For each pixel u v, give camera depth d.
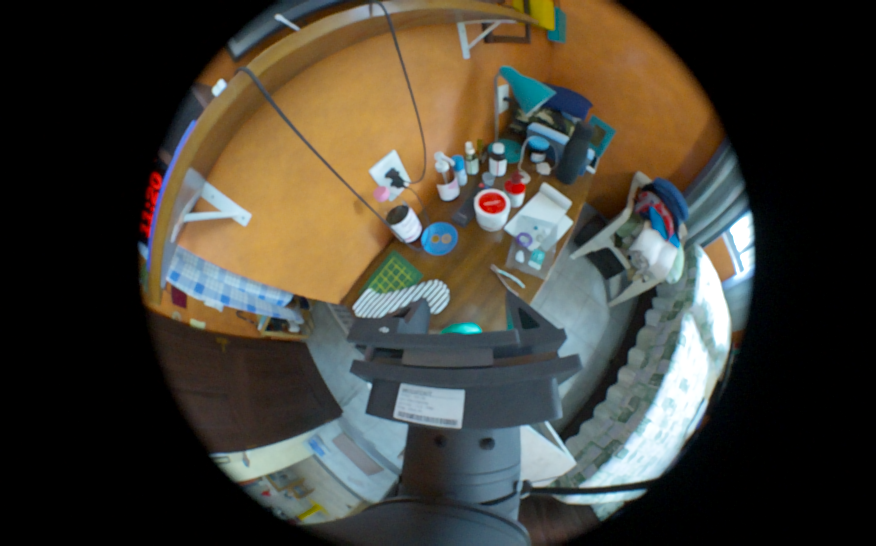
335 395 1.165
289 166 0.202
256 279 0.235
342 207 0.354
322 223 0.332
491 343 0.068
